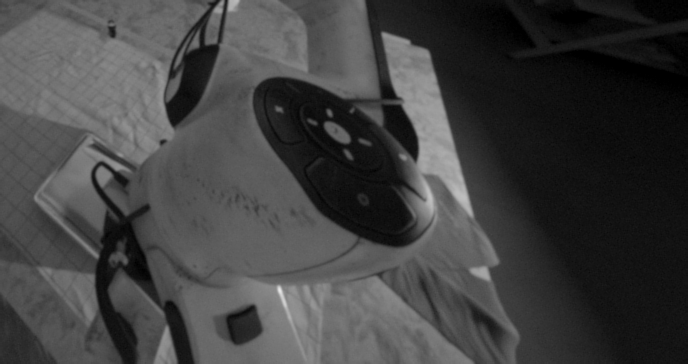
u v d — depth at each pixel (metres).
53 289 0.405
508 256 0.854
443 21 1.760
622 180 1.032
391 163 0.084
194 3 0.969
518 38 1.644
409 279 0.415
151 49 0.791
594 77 1.419
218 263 0.108
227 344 0.106
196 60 0.187
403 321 0.386
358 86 0.175
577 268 0.835
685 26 1.036
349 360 0.358
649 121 1.226
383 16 1.791
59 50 0.781
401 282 0.414
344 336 0.374
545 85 1.374
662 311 0.766
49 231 0.458
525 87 1.362
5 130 0.594
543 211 0.950
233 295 0.119
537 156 1.097
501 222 0.923
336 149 0.085
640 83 1.393
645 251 0.869
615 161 1.087
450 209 0.491
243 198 0.086
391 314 0.391
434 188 0.517
